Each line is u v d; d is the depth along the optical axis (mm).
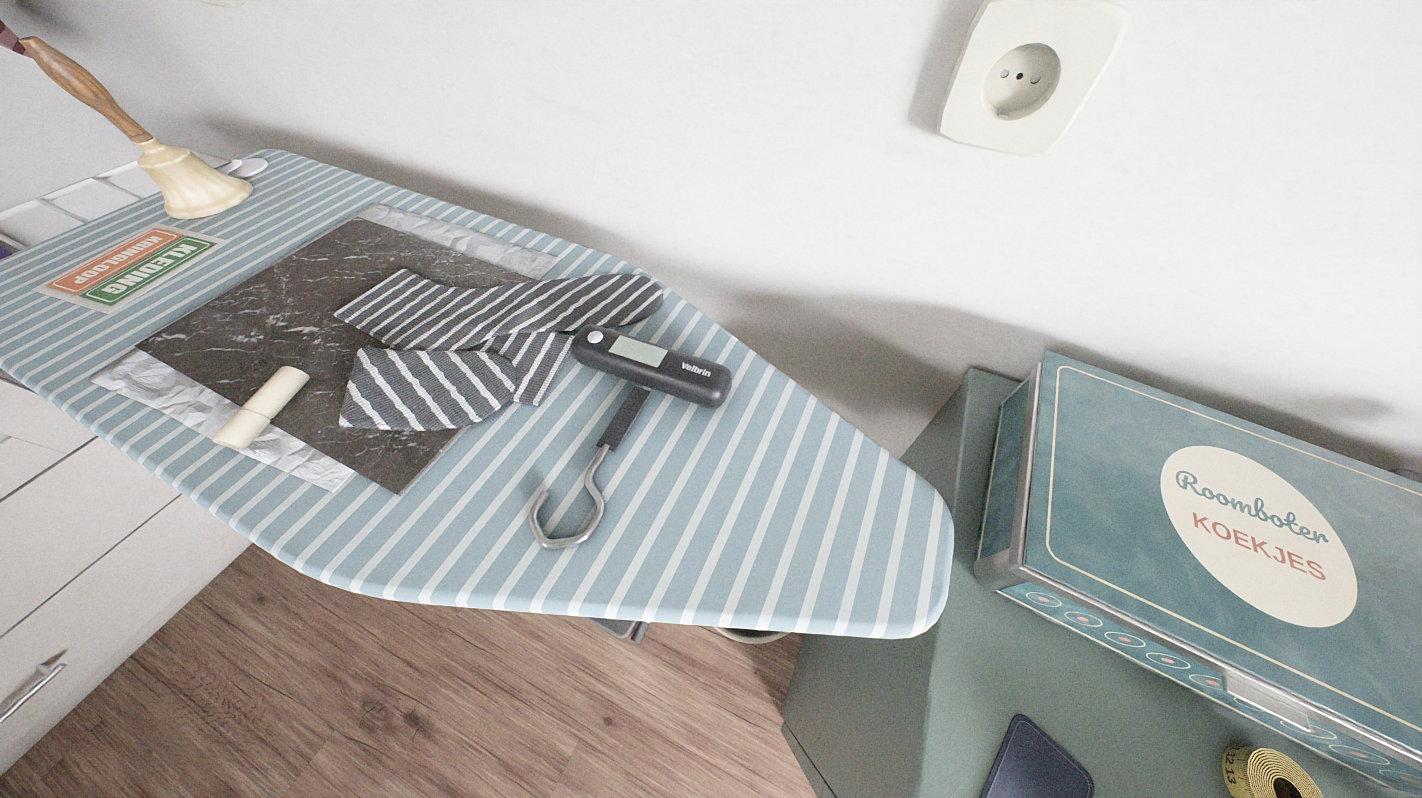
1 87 821
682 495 281
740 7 284
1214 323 313
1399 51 188
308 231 445
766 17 282
